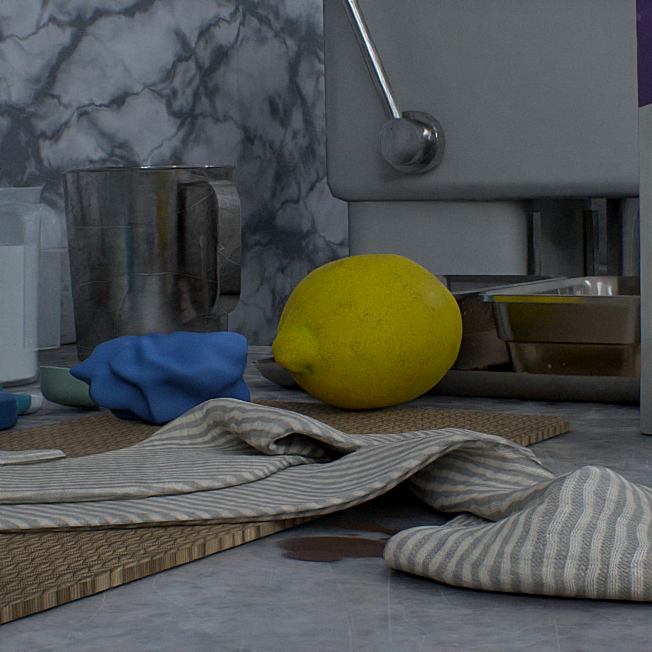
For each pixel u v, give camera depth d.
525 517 0.413
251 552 0.475
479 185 1.216
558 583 0.404
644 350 0.680
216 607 0.411
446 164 1.226
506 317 0.821
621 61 1.148
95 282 1.018
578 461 0.622
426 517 0.521
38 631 0.389
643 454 0.634
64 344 1.176
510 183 1.202
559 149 1.178
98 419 0.738
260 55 1.420
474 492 0.490
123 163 1.260
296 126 1.473
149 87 1.285
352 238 1.295
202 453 0.597
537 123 1.185
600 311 0.795
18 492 0.510
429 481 0.530
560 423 0.694
